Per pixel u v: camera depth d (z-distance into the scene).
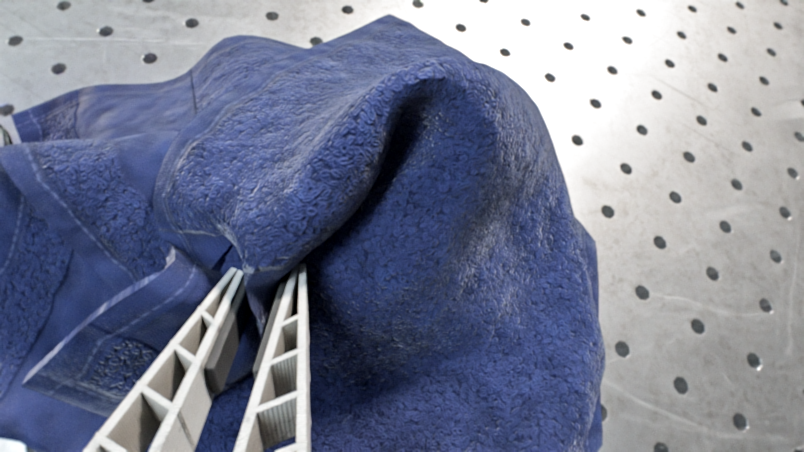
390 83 0.090
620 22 0.217
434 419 0.124
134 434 0.071
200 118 0.112
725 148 0.194
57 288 0.126
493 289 0.127
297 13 0.191
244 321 0.097
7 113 0.160
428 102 0.098
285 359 0.080
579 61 0.202
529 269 0.134
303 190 0.088
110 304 0.088
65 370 0.091
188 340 0.084
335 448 0.122
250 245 0.089
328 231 0.093
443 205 0.105
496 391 0.124
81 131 0.139
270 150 0.104
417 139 0.111
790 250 0.178
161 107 0.144
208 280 0.097
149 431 0.075
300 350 0.082
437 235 0.107
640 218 0.174
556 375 0.123
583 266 0.137
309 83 0.126
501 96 0.100
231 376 0.106
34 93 0.160
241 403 0.123
